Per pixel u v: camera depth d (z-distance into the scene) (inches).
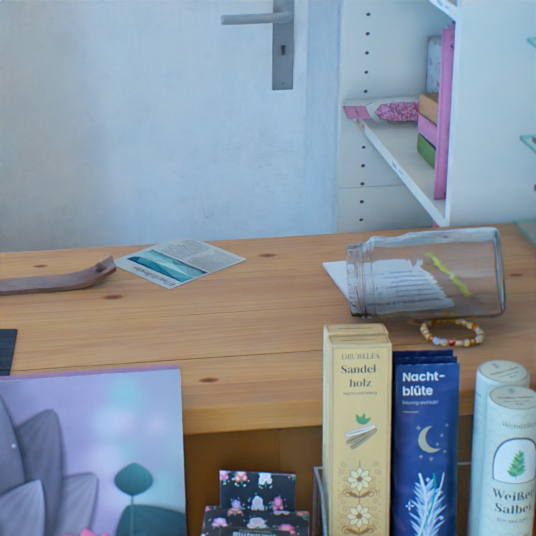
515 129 74.32
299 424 58.90
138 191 114.59
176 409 57.29
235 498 56.74
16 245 114.90
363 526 55.39
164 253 72.38
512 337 63.46
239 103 113.21
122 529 57.58
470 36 72.46
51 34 109.81
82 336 64.12
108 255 72.33
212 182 115.05
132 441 57.24
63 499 57.20
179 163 114.23
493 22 72.36
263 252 72.37
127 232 115.59
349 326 55.43
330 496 55.12
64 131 112.35
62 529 57.33
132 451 57.28
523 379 53.84
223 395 59.03
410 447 55.07
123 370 57.26
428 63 96.12
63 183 113.69
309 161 113.48
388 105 91.57
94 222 115.01
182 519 57.80
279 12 110.67
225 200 115.65
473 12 72.08
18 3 108.79
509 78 73.40
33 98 111.24
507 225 75.12
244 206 116.00
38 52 110.14
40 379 56.59
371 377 54.18
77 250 72.97
